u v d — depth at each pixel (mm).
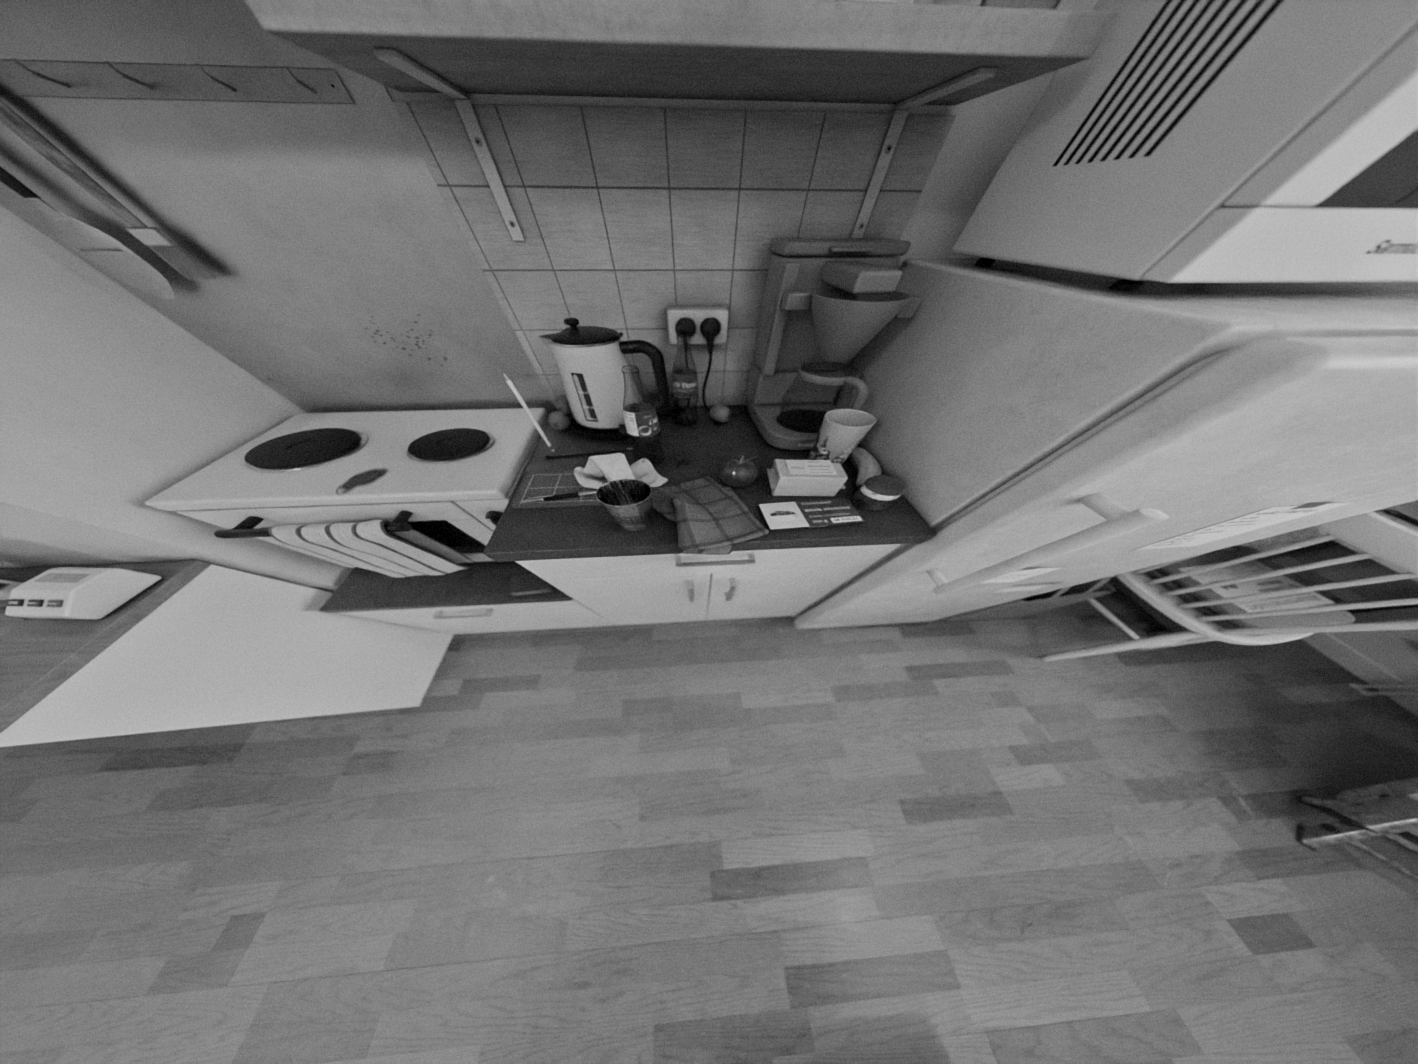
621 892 745
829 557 583
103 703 481
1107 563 570
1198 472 292
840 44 247
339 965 671
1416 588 858
